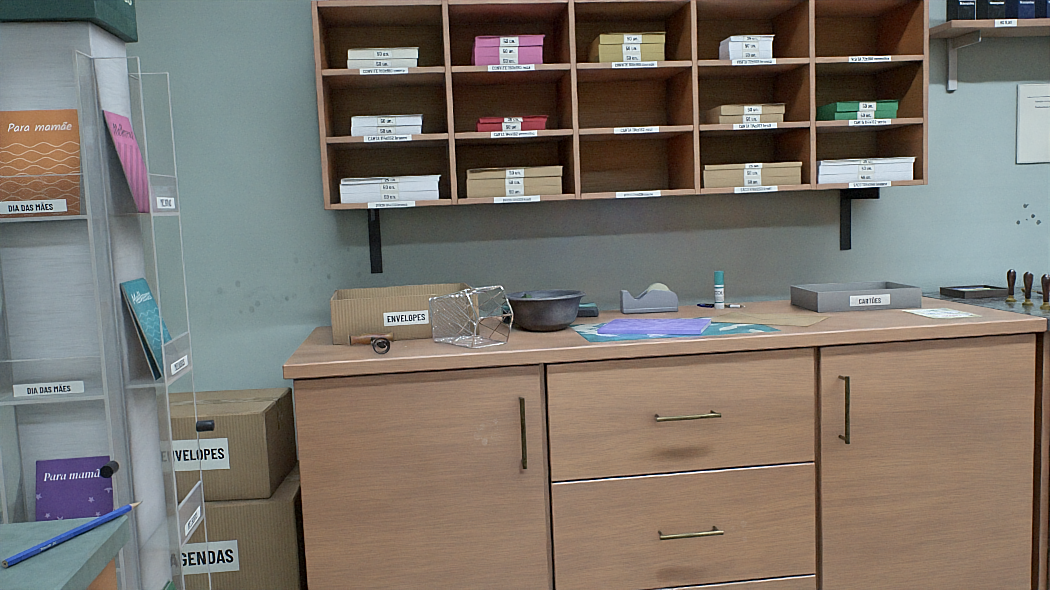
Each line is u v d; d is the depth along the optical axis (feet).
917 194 8.115
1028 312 6.586
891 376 6.224
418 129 6.800
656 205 7.835
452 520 5.951
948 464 6.343
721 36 7.721
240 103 7.332
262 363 7.565
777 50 7.673
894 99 7.644
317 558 5.867
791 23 7.363
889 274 8.160
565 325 6.662
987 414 6.340
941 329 6.191
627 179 7.748
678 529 6.149
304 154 7.434
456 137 6.794
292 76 7.360
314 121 7.417
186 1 7.204
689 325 6.414
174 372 4.287
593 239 7.799
